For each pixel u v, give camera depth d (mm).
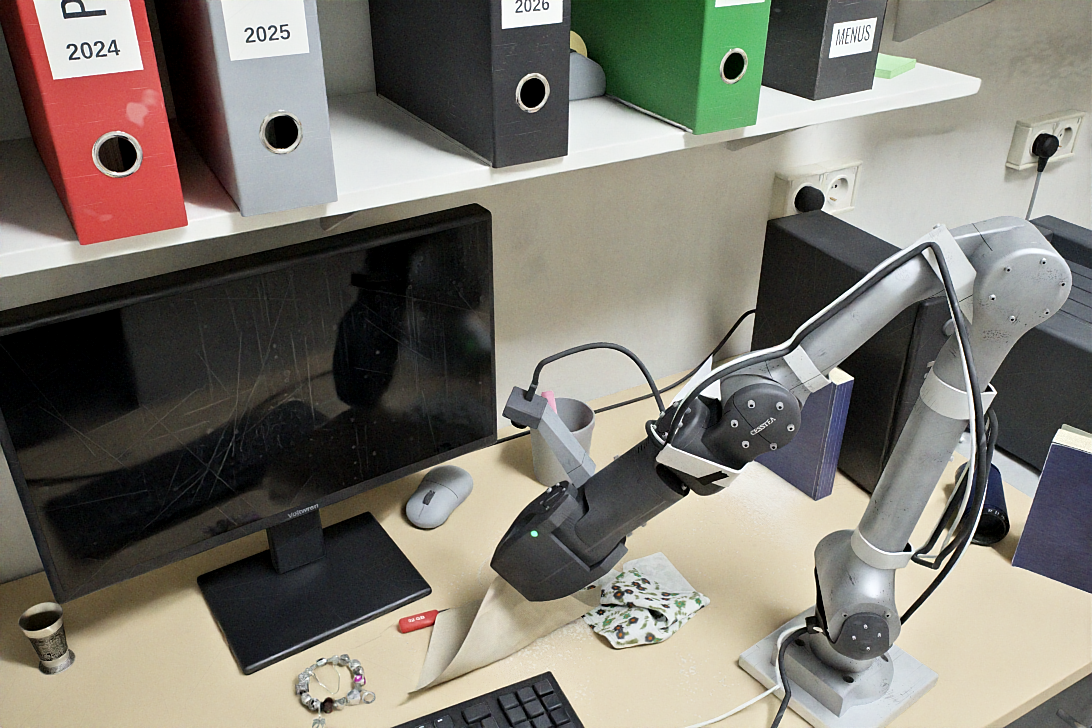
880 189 1591
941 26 1491
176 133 938
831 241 1246
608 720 945
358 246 938
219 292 876
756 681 988
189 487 946
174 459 923
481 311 1057
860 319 766
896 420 1176
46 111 649
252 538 1178
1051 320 1273
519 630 1006
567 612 1022
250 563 1122
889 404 1180
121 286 847
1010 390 1328
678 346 1517
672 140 944
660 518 1213
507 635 996
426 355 1041
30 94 743
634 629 1022
